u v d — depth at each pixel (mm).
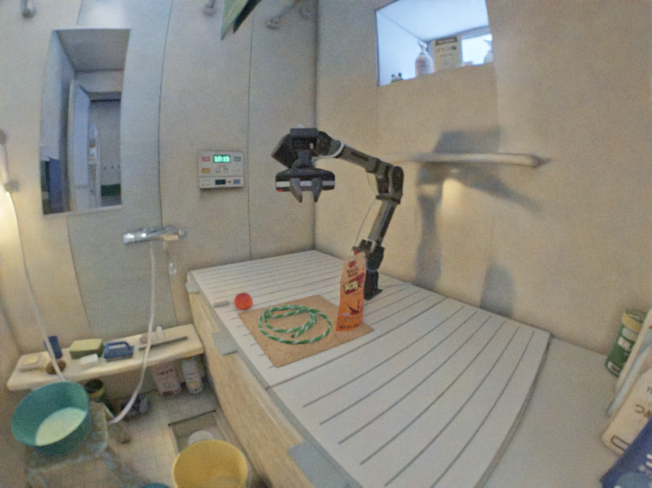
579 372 385
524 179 592
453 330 624
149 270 983
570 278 508
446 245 836
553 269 549
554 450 237
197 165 1025
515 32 489
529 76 505
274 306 773
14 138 542
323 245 1413
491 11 519
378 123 996
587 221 458
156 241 915
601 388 315
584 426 253
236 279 992
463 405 373
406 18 902
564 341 512
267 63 1092
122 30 679
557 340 523
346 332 636
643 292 333
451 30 926
